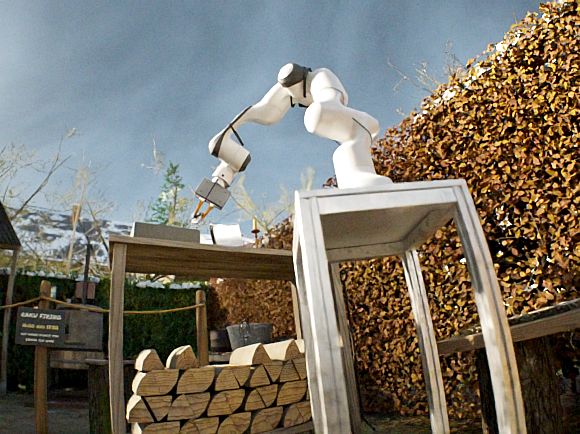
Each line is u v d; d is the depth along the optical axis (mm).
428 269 1602
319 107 859
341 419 462
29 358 3088
